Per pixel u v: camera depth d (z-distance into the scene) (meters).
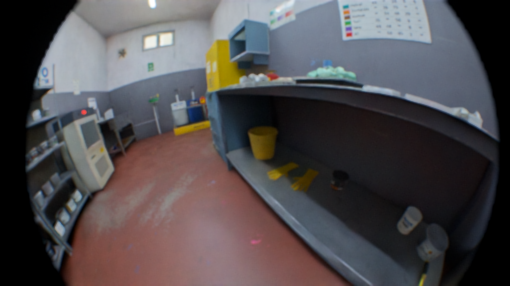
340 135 1.006
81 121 0.761
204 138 2.675
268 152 1.321
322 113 1.098
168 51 2.624
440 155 0.359
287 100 1.420
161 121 3.269
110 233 0.628
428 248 0.243
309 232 0.630
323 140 1.172
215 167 1.675
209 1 1.891
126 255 0.526
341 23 0.629
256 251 0.740
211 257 0.687
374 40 0.512
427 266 0.191
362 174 0.903
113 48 1.612
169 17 2.033
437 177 0.383
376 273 0.333
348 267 0.412
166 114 3.287
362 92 0.246
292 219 0.721
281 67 1.325
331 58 0.838
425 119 0.139
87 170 0.884
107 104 2.029
